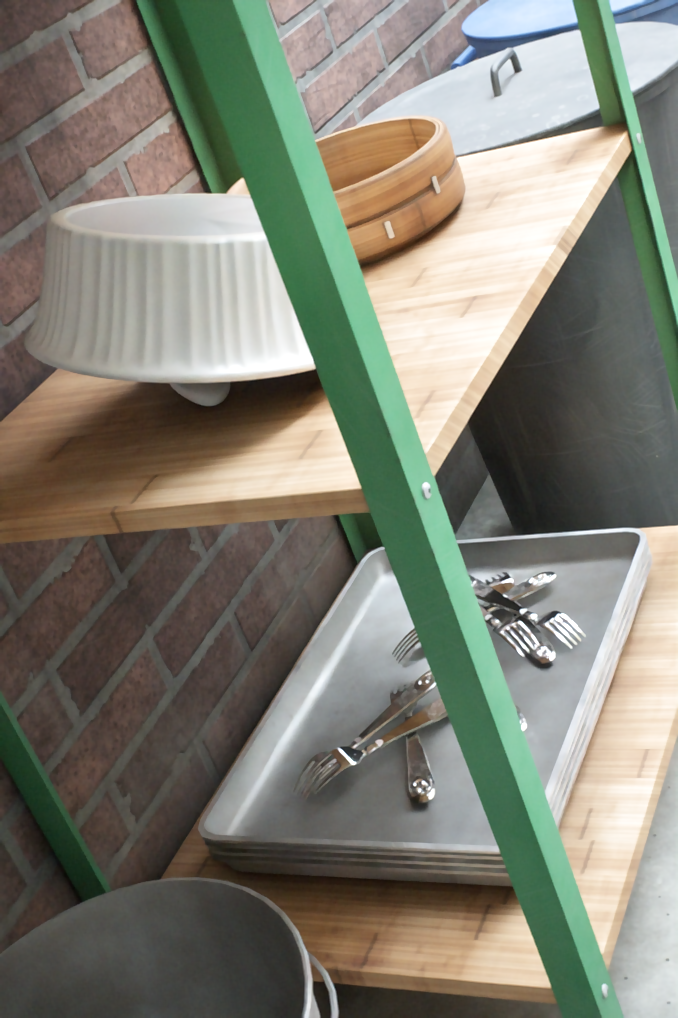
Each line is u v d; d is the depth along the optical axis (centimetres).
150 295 95.0
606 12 125.8
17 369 122.4
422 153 119.7
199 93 147.0
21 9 126.5
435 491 88.3
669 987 121.0
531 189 124.4
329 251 79.0
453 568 89.7
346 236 80.8
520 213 120.1
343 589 166.0
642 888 131.3
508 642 138.3
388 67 189.6
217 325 95.4
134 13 141.1
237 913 107.8
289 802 131.8
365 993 131.6
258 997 111.7
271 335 96.8
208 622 144.1
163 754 136.0
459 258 115.7
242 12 73.0
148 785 133.7
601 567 147.6
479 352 98.5
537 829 98.2
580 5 127.8
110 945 112.1
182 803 138.0
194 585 142.5
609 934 109.7
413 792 125.8
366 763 132.9
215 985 113.2
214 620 145.0
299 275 79.9
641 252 138.7
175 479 97.2
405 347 103.6
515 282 107.2
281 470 92.9
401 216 119.4
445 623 90.3
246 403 104.5
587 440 164.0
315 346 82.2
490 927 114.1
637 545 145.8
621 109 131.7
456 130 151.7
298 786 133.3
